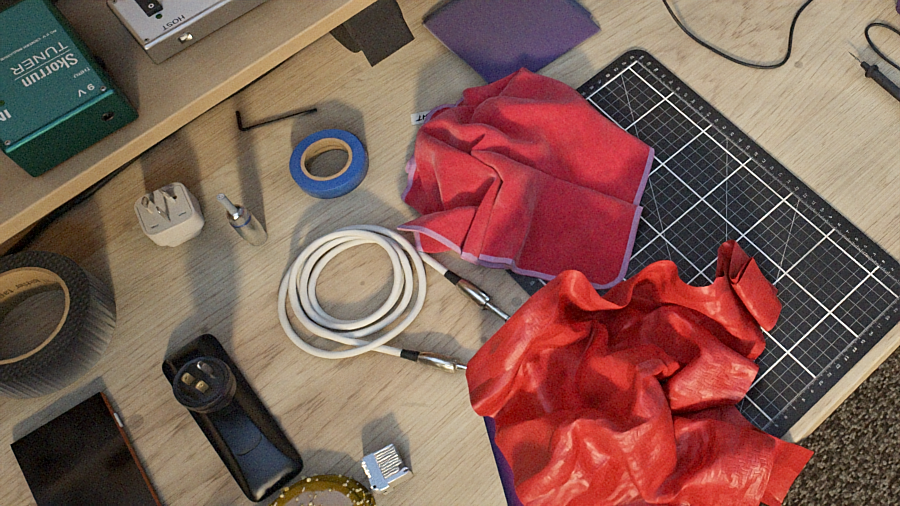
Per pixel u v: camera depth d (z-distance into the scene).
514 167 0.954
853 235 0.974
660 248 0.965
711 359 0.860
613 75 1.061
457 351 0.916
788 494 1.667
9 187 0.775
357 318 0.930
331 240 0.951
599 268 0.952
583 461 0.815
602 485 0.827
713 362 0.860
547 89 1.029
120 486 0.847
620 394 0.836
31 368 0.857
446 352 0.916
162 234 0.940
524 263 0.953
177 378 0.833
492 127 0.973
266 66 0.844
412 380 0.903
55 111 0.758
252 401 0.887
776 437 0.879
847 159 1.017
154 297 0.939
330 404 0.891
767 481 0.819
